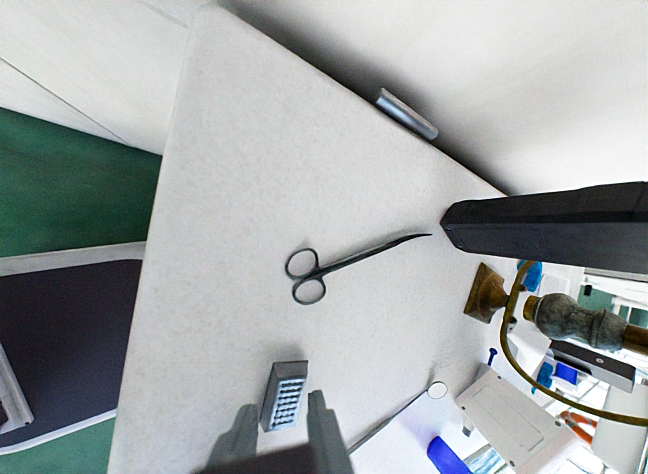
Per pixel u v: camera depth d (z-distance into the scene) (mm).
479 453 1621
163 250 99
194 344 109
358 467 183
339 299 151
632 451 537
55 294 318
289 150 121
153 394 103
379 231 161
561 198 118
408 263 181
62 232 476
